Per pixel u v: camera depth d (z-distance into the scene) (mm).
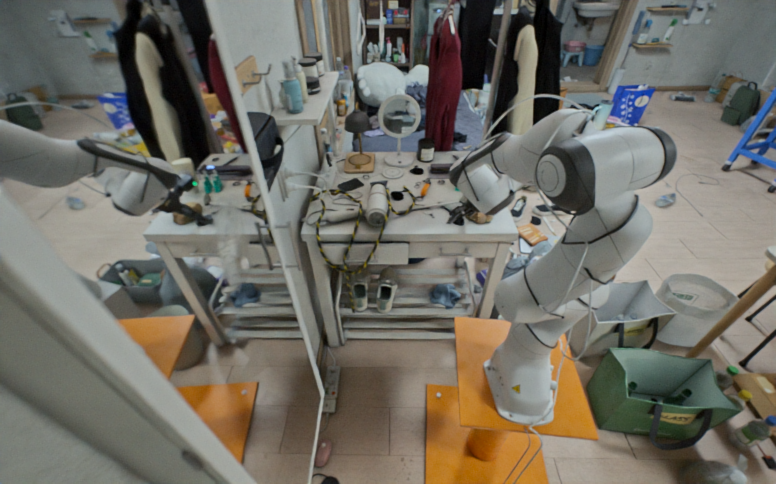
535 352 842
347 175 1527
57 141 243
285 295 759
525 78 1385
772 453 1328
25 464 334
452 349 1704
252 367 579
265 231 641
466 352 1043
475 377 982
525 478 1279
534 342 822
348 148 2780
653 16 3925
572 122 598
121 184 300
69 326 250
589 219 562
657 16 3924
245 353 552
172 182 370
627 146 518
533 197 2679
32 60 225
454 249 1277
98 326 274
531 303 712
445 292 1609
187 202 397
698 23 3945
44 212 233
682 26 3982
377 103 3268
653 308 1583
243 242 547
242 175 543
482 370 998
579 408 911
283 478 738
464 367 1006
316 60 1224
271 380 669
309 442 967
